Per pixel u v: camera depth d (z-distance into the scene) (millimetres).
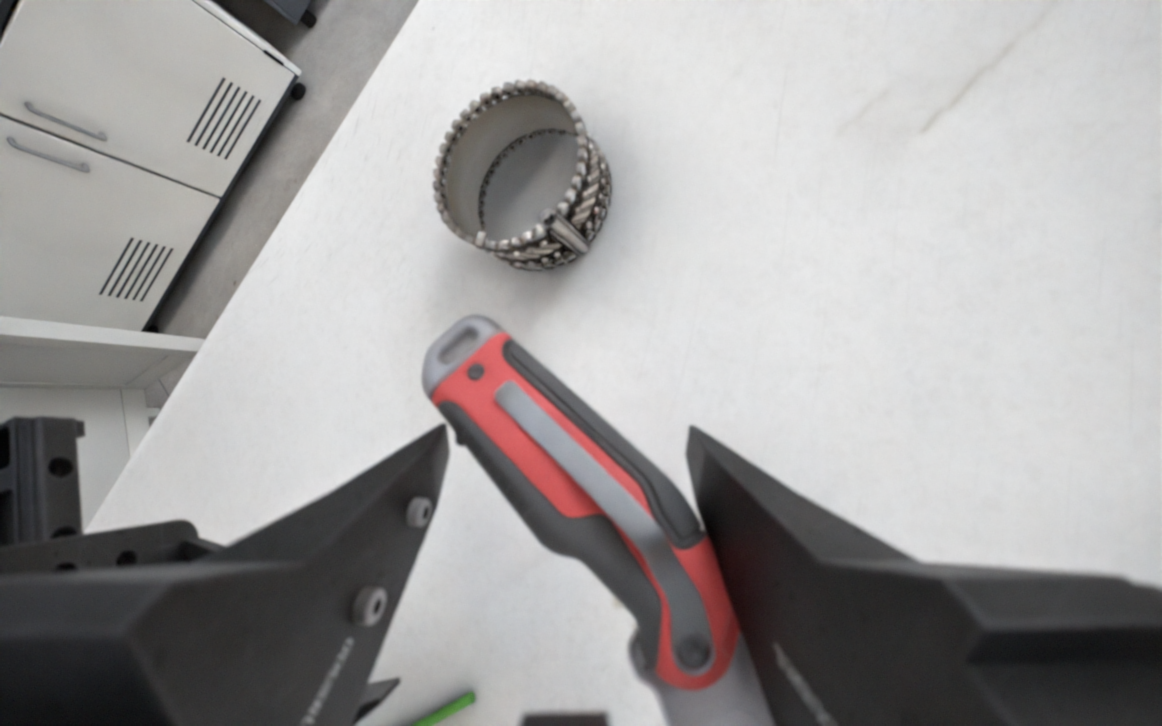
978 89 147
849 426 151
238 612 56
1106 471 127
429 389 122
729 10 180
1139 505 124
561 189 198
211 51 1346
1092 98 137
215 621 53
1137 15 135
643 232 183
